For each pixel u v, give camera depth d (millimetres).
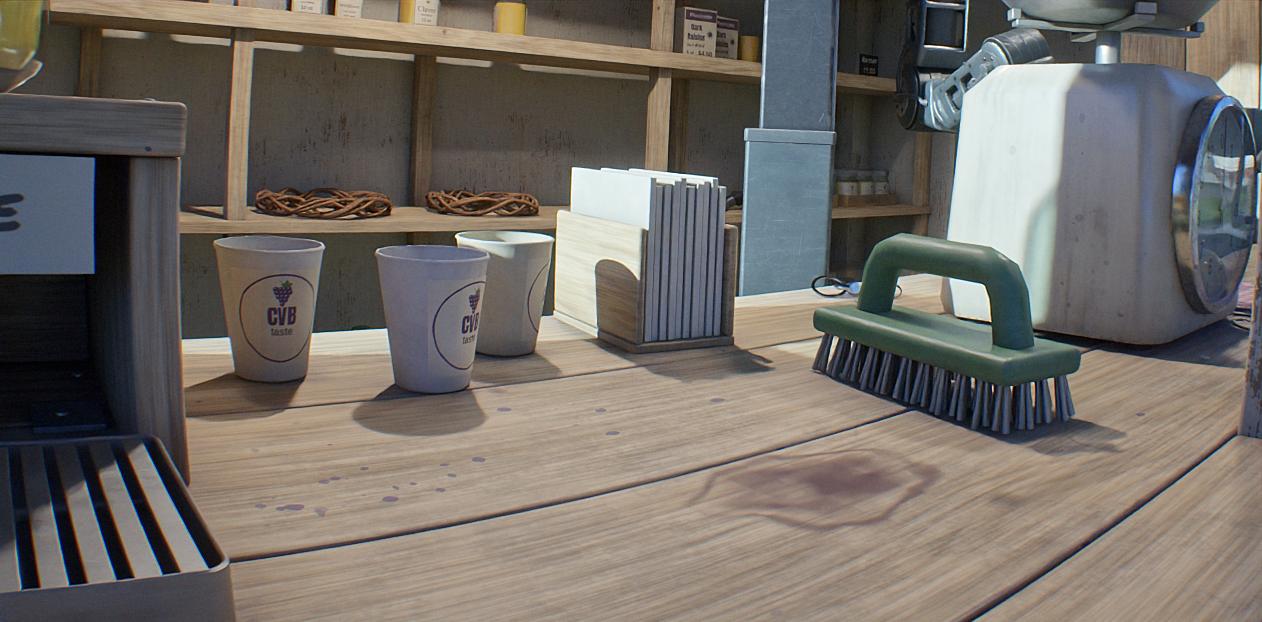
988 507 358
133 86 1642
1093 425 470
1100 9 712
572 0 2376
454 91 2154
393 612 246
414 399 470
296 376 476
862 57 2686
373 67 2012
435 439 410
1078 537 323
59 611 170
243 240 500
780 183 1149
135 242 301
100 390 404
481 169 2206
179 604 192
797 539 326
